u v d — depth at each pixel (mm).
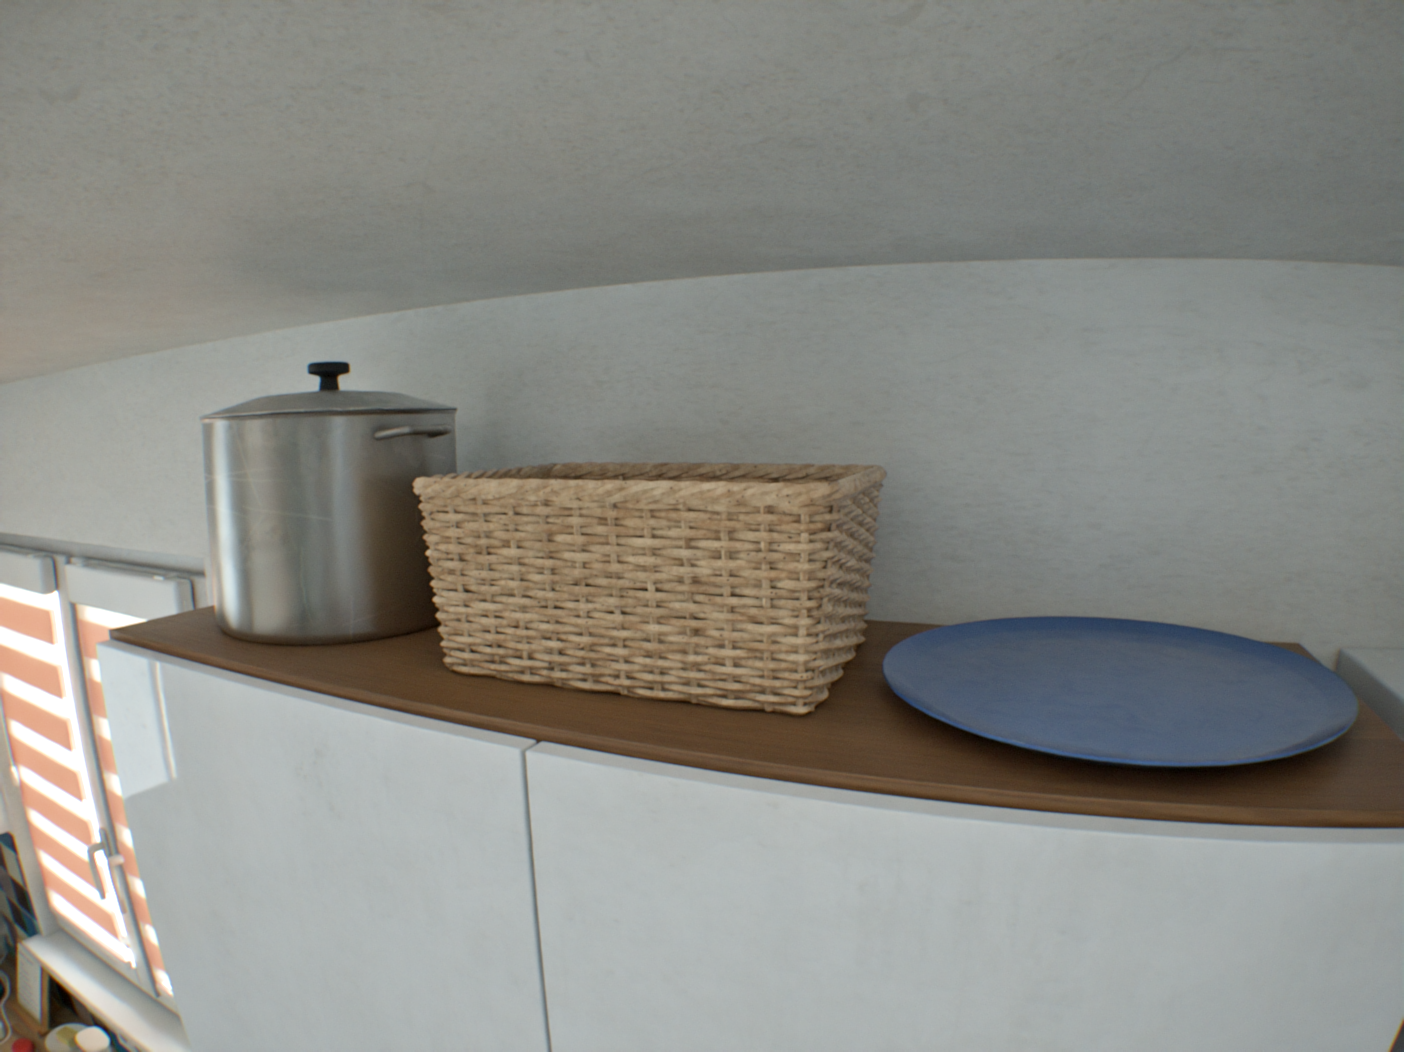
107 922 1479
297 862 561
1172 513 608
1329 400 544
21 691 1502
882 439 701
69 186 345
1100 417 624
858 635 625
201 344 1061
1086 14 224
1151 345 601
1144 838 325
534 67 282
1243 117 287
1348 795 314
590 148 380
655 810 426
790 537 464
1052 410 640
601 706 509
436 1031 525
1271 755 344
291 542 628
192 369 1075
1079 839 338
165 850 650
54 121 264
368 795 516
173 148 322
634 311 782
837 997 394
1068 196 441
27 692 1486
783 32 256
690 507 485
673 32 257
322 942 564
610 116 338
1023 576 664
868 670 573
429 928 510
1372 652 525
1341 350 535
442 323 877
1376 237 435
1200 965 317
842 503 482
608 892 445
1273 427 566
